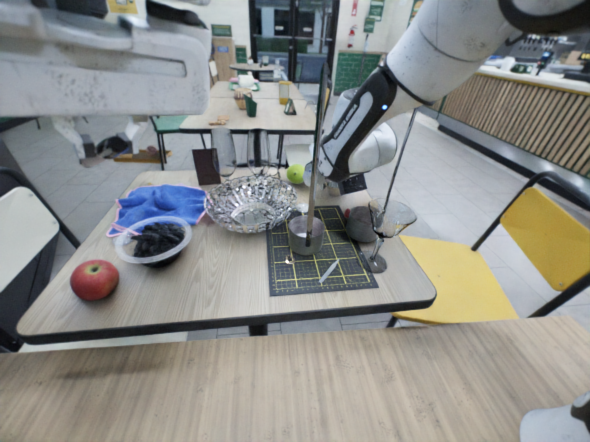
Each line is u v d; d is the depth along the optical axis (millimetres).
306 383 417
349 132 441
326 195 794
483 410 397
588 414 298
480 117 3231
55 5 197
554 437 331
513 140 2816
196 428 363
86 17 198
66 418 366
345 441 359
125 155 2599
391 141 528
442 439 366
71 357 433
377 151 522
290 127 1356
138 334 431
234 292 484
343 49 5525
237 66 3586
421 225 1957
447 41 295
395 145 534
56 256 1532
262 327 945
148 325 424
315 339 478
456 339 490
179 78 245
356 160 508
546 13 182
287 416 380
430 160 3036
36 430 354
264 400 395
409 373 436
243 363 437
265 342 469
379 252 593
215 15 4945
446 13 280
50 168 2441
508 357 466
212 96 1899
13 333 991
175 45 225
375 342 478
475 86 3292
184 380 412
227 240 603
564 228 713
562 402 411
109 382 405
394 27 5157
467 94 3423
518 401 409
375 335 489
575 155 2263
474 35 280
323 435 363
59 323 419
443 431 373
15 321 1022
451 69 318
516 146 2803
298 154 1816
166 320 432
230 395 398
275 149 3101
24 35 166
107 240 585
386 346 473
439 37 297
